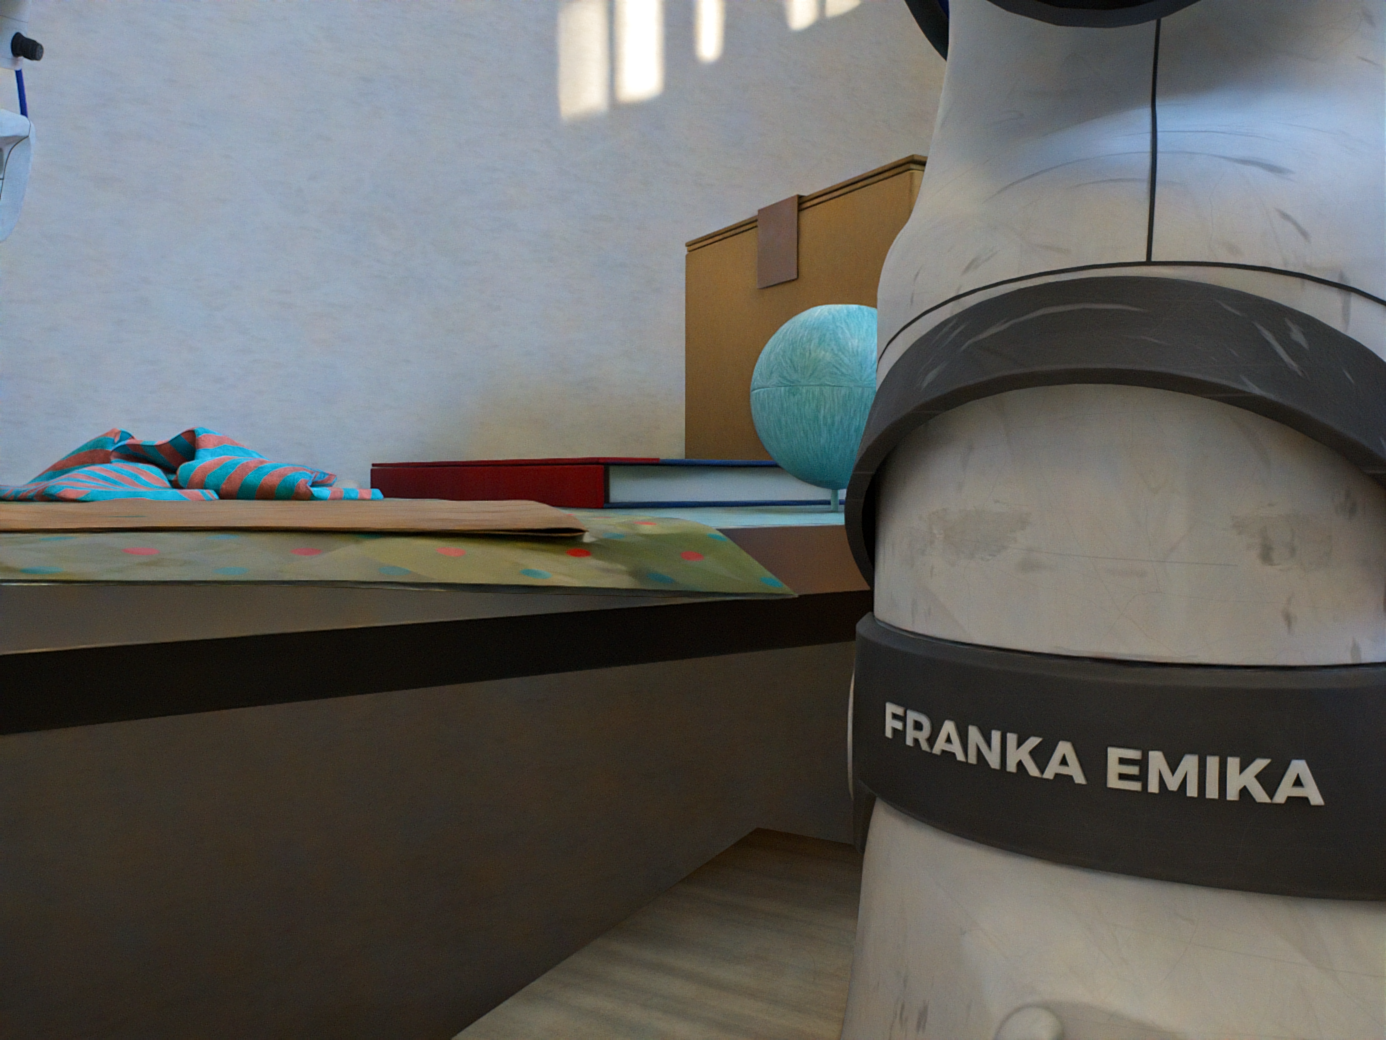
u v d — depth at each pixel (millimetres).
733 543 303
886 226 634
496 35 888
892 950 214
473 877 902
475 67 879
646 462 500
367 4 830
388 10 839
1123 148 193
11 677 251
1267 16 223
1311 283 173
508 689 914
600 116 944
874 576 247
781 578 335
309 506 433
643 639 346
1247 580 175
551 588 245
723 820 1043
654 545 286
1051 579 186
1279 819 169
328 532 261
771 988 355
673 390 995
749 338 766
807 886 443
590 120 938
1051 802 182
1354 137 194
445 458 876
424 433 866
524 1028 329
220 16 774
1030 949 181
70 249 727
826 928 402
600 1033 326
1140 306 171
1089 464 182
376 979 860
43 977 734
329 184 819
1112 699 177
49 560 209
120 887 757
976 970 186
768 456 747
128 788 758
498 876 915
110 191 739
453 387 878
